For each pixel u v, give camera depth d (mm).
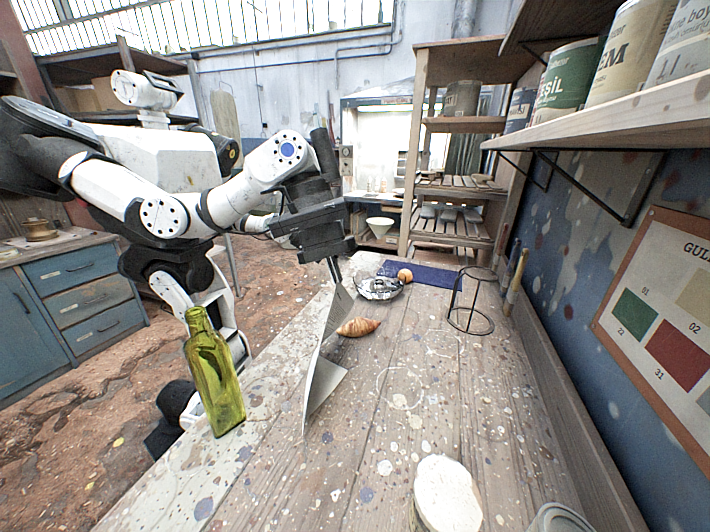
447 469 331
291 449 440
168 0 3859
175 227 433
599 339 472
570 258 633
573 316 581
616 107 164
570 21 615
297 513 363
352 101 2596
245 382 564
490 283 1016
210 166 699
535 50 792
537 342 603
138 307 1862
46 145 415
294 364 613
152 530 344
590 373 493
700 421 287
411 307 848
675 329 332
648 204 419
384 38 2865
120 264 782
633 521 297
